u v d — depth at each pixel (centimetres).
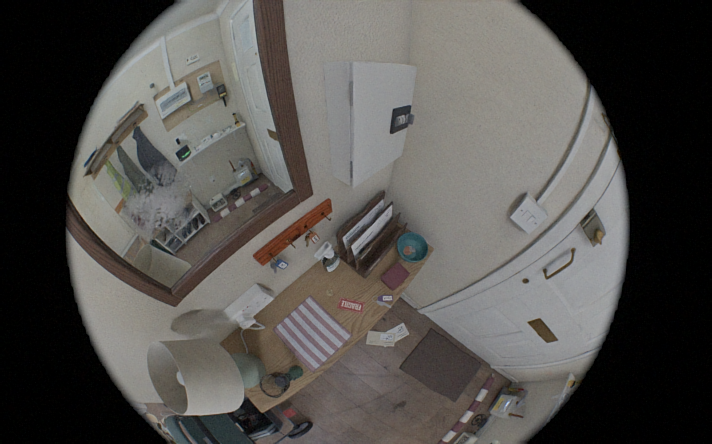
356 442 55.8
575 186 13.4
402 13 16.3
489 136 29.0
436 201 55.6
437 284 84.2
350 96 20.8
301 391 86.4
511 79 15.0
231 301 37.1
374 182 58.0
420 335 111.4
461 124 33.0
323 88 23.1
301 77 19.2
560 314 23.0
